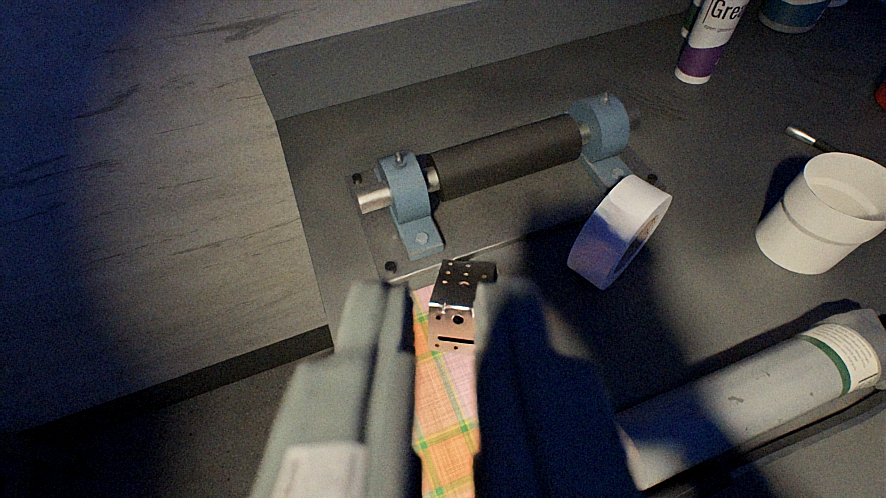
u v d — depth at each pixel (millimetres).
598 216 437
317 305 1214
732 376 398
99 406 1209
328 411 56
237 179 808
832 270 515
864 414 407
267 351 1304
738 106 677
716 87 703
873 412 408
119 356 1075
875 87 689
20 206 701
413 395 61
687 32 771
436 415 439
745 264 524
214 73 652
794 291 502
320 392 59
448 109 698
